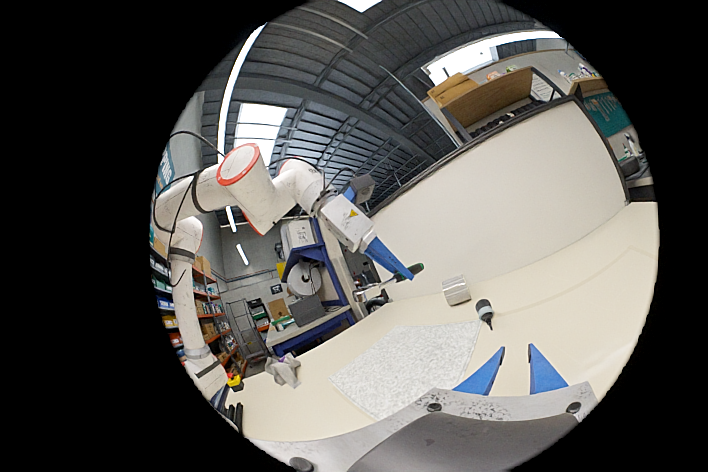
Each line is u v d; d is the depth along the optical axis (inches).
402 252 38.35
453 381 8.01
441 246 32.04
